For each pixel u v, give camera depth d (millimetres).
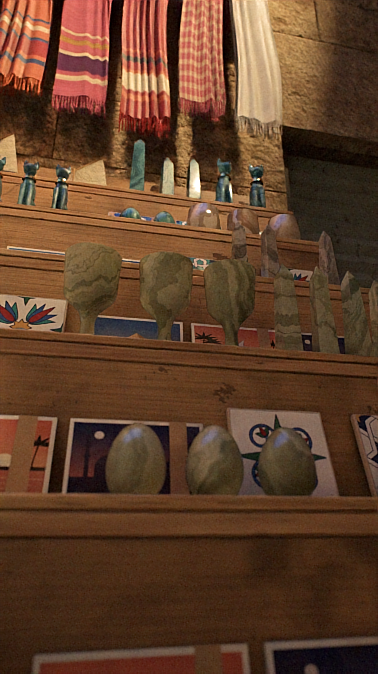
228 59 1816
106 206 1123
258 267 980
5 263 713
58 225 916
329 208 1799
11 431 485
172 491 481
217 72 1443
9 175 1098
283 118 1726
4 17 1337
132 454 401
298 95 1791
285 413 558
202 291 769
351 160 1884
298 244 1028
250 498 383
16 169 1184
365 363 621
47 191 1103
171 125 1625
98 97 1316
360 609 369
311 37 1980
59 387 522
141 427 424
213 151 1622
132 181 1200
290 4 2034
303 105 1776
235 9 1592
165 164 1312
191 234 975
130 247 933
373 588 377
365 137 1783
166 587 346
